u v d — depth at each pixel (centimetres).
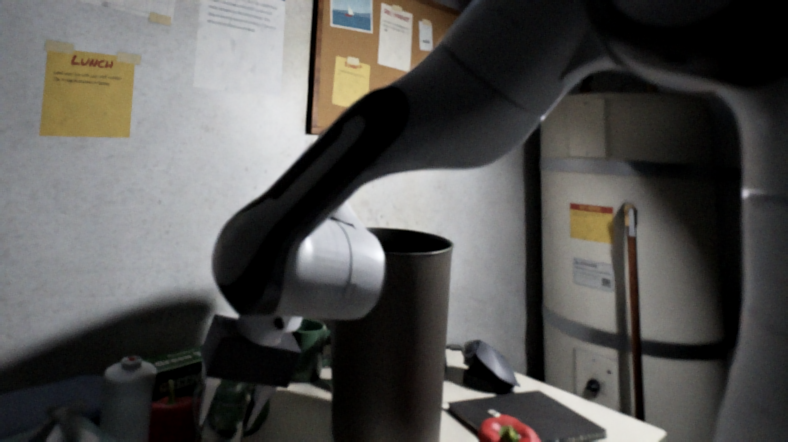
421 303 71.8
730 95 31.7
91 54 90.6
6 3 83.0
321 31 123.5
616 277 138.5
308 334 96.9
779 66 27.1
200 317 99.0
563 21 37.9
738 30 26.6
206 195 102.2
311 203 42.6
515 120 40.4
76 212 86.7
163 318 94.4
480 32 40.4
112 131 91.6
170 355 86.1
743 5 26.2
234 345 56.6
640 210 138.6
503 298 164.4
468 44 40.9
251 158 109.6
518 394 93.7
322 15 124.2
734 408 28.7
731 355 154.8
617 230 140.2
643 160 140.4
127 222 91.9
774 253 28.7
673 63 29.4
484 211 162.2
